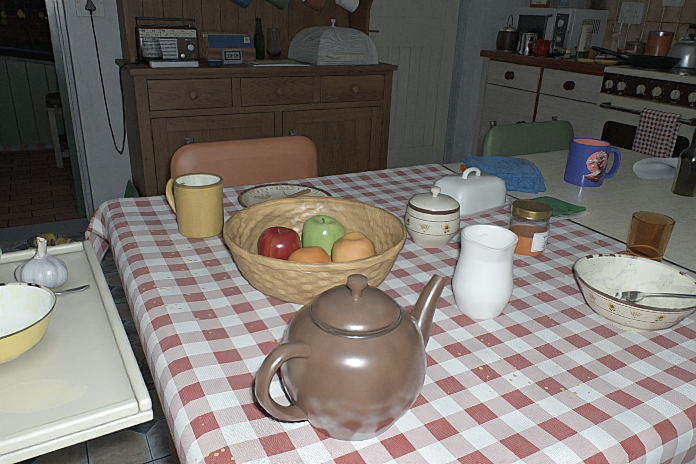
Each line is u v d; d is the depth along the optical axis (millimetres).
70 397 541
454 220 911
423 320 572
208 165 1219
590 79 2944
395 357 470
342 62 2705
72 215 3033
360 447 503
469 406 562
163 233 942
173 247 891
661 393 586
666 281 754
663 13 3114
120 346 602
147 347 664
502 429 531
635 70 2647
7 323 642
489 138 1529
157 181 2445
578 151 1294
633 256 785
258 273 713
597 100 2845
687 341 691
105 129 2682
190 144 1204
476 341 673
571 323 722
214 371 590
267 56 2906
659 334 705
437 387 588
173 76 2322
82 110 2604
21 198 3253
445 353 647
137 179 2623
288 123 2647
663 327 680
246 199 1087
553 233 1016
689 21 2996
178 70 2303
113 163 2755
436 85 3771
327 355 465
